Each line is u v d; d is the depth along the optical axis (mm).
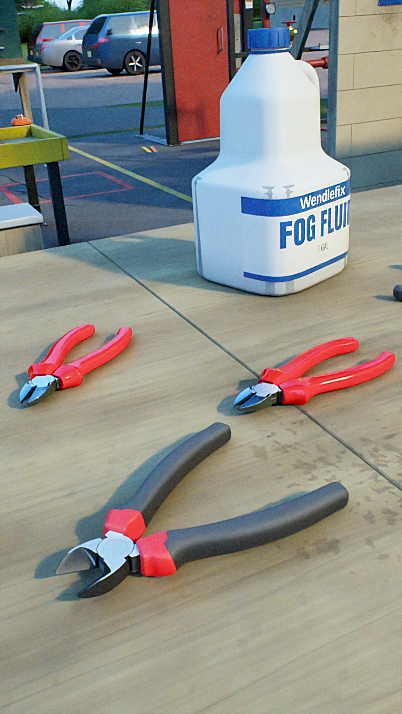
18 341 692
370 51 4103
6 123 10871
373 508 424
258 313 721
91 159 7273
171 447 500
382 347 629
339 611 352
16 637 350
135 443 508
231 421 528
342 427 510
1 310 774
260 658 329
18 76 7778
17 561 401
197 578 380
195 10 7425
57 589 378
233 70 6045
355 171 4379
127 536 396
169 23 7308
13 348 677
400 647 330
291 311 720
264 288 756
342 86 4110
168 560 372
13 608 368
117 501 446
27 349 673
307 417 526
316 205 737
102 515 434
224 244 772
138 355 645
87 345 673
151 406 556
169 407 553
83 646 342
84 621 357
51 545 411
